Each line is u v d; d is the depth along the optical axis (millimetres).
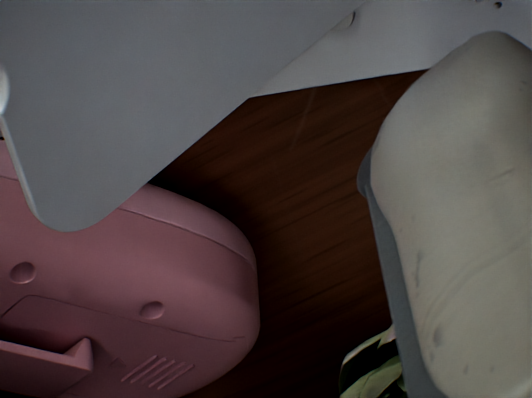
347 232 350
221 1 243
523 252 70
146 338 315
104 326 308
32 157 229
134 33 232
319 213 344
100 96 233
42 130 227
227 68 252
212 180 334
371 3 281
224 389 388
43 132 228
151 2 231
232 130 324
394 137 87
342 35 286
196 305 309
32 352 301
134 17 230
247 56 254
